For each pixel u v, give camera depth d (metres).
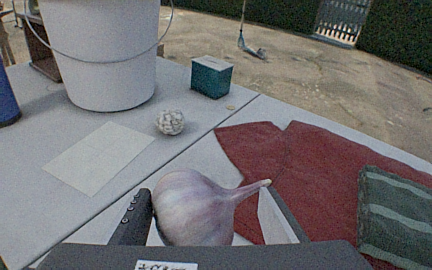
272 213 0.108
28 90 0.599
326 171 0.432
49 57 0.771
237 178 0.412
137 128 0.504
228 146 0.476
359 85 2.972
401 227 0.289
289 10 5.384
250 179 0.401
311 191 0.389
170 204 0.111
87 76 0.468
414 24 3.988
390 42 4.433
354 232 0.328
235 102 0.645
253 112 0.609
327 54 4.094
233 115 0.588
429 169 0.482
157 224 0.112
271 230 0.109
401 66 4.273
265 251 0.065
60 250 0.063
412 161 0.501
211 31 4.557
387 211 0.314
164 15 5.602
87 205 0.337
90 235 0.300
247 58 3.346
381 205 0.322
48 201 0.333
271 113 0.614
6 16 5.041
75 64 0.452
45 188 0.351
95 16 0.392
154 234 0.312
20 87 0.610
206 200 0.113
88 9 0.381
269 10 5.641
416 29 4.008
